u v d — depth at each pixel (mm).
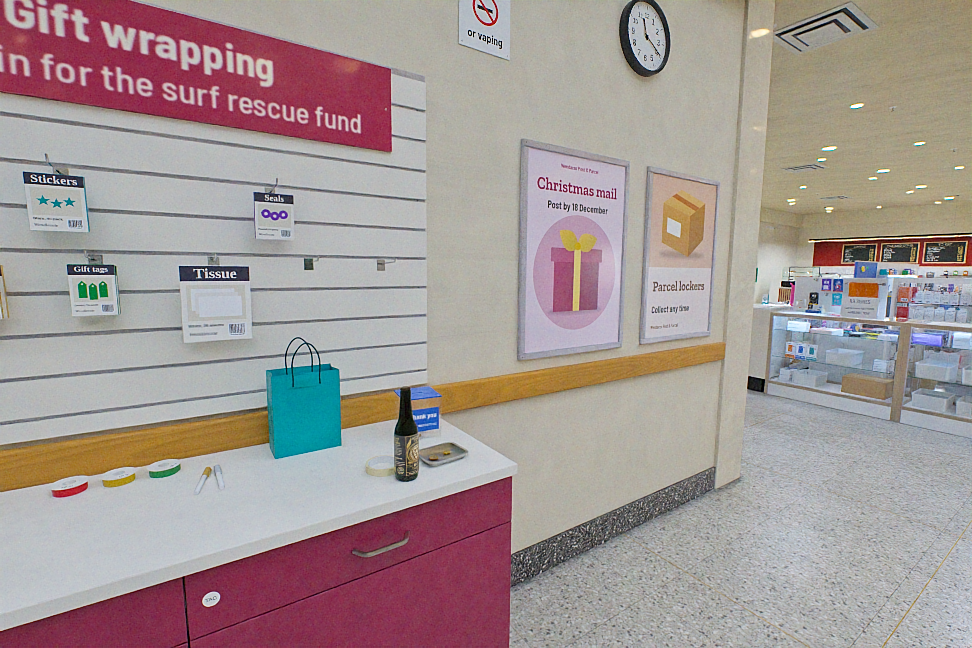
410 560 1063
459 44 1586
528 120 1787
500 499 1200
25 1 963
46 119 1017
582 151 1939
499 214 1754
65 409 1079
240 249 1255
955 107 5271
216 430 1251
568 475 2123
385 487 1064
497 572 1220
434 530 1092
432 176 1579
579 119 1937
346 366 1457
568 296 1989
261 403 1325
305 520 920
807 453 3450
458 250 1668
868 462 3290
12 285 1006
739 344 2853
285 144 1291
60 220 993
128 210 1110
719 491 2845
